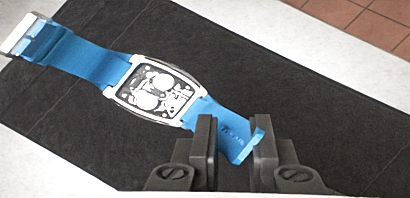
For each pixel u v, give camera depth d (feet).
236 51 1.525
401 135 1.408
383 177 1.395
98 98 1.567
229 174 1.460
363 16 4.452
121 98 0.761
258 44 1.519
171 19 1.577
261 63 1.506
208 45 1.543
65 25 1.630
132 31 1.591
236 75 1.511
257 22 1.545
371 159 1.408
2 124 1.599
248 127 0.542
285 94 1.477
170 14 1.581
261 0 1.556
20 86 1.614
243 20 1.553
